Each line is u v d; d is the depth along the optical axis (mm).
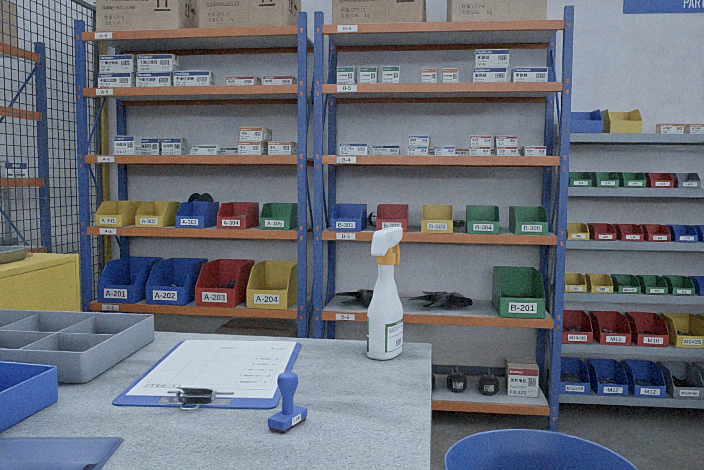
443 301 3035
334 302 3256
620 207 3265
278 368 994
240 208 3289
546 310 3298
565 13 2763
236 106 3488
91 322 1162
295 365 1023
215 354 1068
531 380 3056
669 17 3146
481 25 2818
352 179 3440
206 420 788
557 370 2914
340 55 3386
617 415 3139
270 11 2977
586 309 3337
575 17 3207
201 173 3551
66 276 2354
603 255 3299
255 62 3451
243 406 830
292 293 3183
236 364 1013
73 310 2405
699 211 3213
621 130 2967
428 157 2905
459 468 1441
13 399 758
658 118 3198
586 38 3209
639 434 2902
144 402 840
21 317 1193
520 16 2840
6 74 3656
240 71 3467
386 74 2988
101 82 3191
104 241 3605
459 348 3448
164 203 3342
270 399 857
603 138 2973
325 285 3515
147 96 3312
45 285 2224
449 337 3449
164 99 3441
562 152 2820
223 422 782
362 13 2931
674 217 3233
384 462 676
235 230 3061
